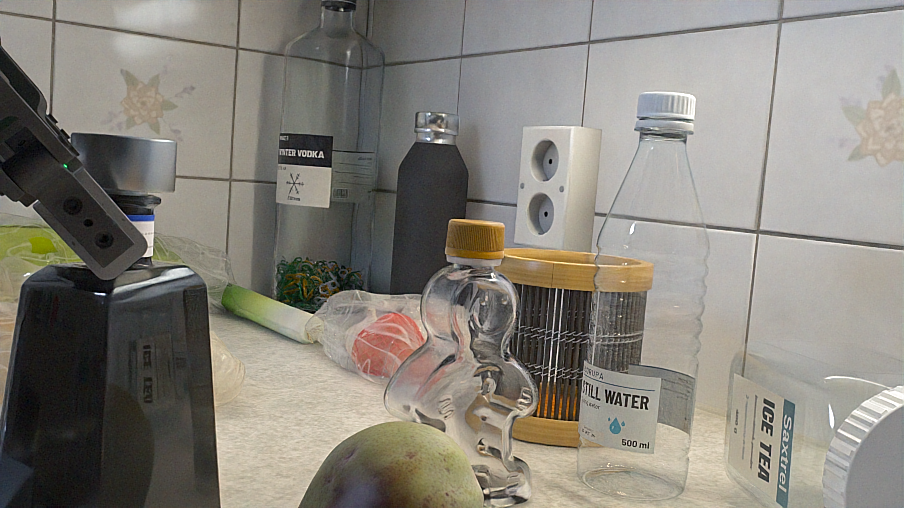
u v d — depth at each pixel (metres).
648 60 0.776
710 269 0.720
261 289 1.133
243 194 1.104
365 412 0.645
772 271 0.674
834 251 0.633
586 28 0.839
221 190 1.088
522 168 0.857
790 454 0.440
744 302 0.694
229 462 0.516
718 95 0.715
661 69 0.764
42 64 0.957
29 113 0.283
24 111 0.282
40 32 0.953
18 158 0.290
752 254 0.689
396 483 0.328
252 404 0.643
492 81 0.955
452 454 0.346
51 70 0.965
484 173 0.966
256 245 1.122
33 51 0.951
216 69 1.066
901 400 0.393
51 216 0.319
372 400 0.680
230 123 1.084
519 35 0.919
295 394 0.681
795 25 0.659
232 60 1.076
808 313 0.649
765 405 0.472
